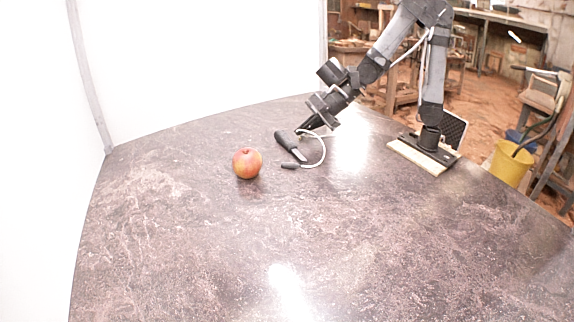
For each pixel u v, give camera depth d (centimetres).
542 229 29.0
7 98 18.9
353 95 57.4
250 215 43.1
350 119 78.4
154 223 41.2
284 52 91.2
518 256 26.2
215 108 89.1
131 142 74.7
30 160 24.4
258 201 46.3
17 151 21.0
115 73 61.8
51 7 30.5
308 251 35.7
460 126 167.3
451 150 57.3
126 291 27.7
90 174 51.3
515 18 376.9
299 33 89.6
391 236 36.5
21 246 17.3
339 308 26.9
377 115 81.3
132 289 28.2
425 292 26.5
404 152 57.4
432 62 43.9
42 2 26.3
